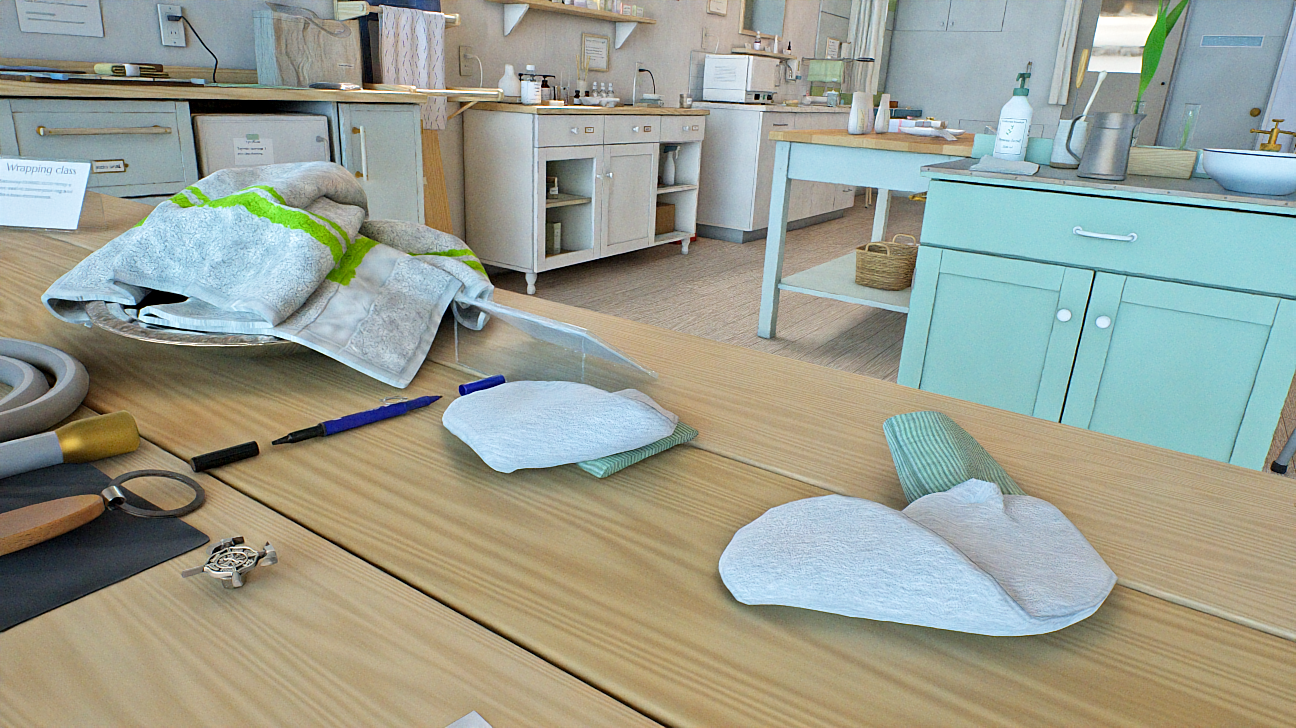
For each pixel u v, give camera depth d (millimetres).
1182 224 1551
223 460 363
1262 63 6583
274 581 285
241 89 2212
